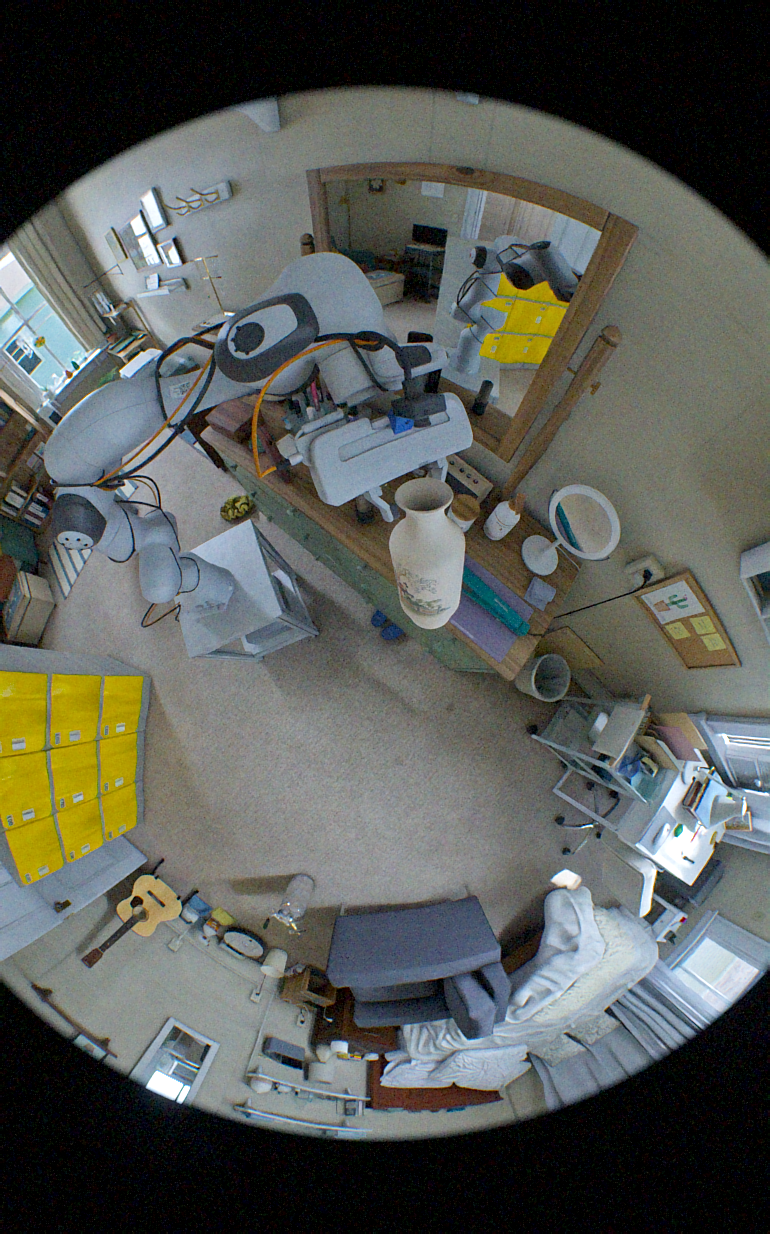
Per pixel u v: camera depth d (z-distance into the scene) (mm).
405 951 831
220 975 821
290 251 403
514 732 1511
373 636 1603
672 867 615
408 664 1579
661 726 711
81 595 1638
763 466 174
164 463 1827
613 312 222
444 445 305
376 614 1598
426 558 348
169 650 1578
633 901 589
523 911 1257
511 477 709
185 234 315
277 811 1424
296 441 255
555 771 1463
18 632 1258
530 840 1380
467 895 1227
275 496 1013
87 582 1656
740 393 135
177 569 632
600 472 551
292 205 231
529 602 801
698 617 544
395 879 1345
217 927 1150
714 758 754
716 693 615
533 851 1363
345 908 1294
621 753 729
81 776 884
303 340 193
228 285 602
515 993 609
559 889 1211
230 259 461
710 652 559
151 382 231
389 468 293
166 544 604
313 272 151
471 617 790
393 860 1373
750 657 411
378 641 1599
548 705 1536
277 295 165
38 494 1464
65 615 1608
